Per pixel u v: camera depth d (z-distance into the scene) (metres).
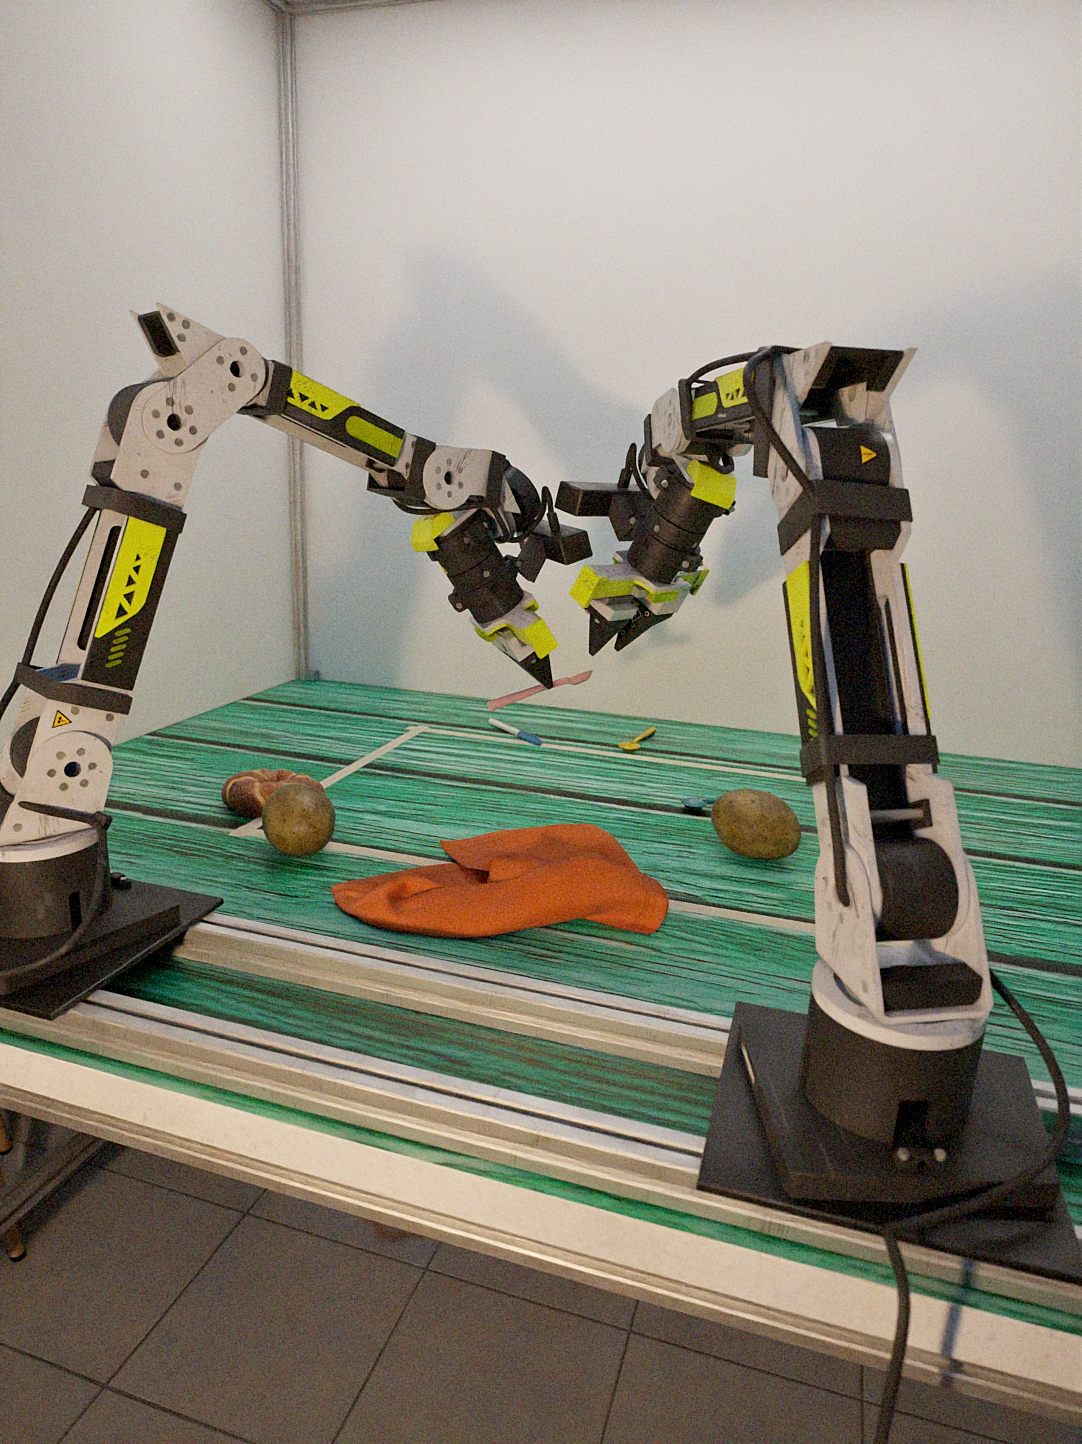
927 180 1.244
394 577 1.625
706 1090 0.622
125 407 0.667
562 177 1.384
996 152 1.212
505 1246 0.559
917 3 1.199
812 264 1.310
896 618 0.569
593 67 1.335
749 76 1.278
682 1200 0.514
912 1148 0.489
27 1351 1.190
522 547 0.984
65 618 1.182
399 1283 1.317
